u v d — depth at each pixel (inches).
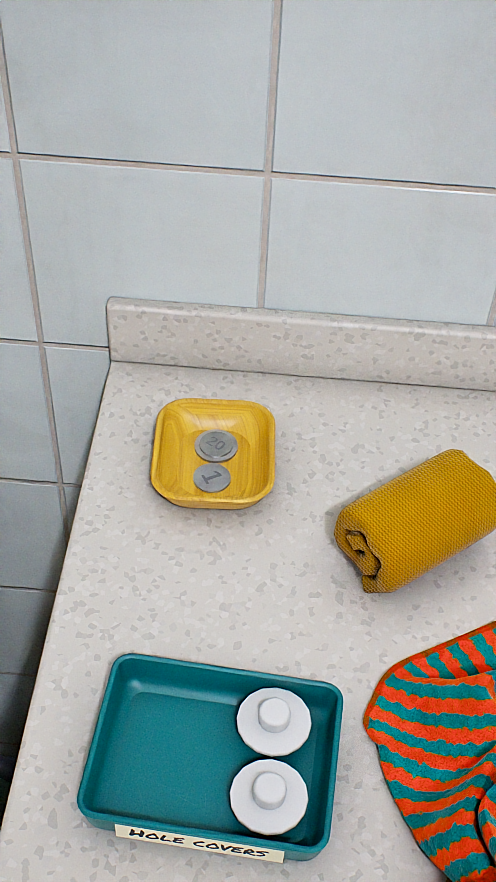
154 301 28.32
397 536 23.43
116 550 25.36
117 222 26.79
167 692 22.77
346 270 27.30
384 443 27.91
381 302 27.96
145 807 21.11
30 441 32.94
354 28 22.71
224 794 21.34
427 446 27.89
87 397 31.36
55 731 22.24
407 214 25.95
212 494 26.38
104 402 28.58
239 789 20.85
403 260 26.94
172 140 24.99
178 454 27.21
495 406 28.94
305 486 26.85
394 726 22.35
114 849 20.66
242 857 20.64
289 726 21.75
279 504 26.44
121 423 28.08
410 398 29.03
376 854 20.76
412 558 23.67
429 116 24.04
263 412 27.58
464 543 24.44
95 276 28.08
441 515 23.91
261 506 26.38
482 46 22.77
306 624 24.17
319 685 22.21
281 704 21.68
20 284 28.47
